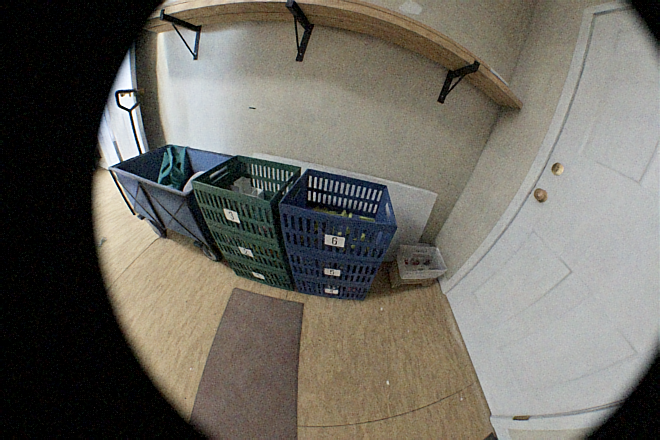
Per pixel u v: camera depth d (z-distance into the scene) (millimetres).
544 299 381
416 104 734
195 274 369
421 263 1032
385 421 250
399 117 760
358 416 250
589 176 306
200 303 297
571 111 356
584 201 322
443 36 394
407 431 217
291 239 459
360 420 237
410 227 1049
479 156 968
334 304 710
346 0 266
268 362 305
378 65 590
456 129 842
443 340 676
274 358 333
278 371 295
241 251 447
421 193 970
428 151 894
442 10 433
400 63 599
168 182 344
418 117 775
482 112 798
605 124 224
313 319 585
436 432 212
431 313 840
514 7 375
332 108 668
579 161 346
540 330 338
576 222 344
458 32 511
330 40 468
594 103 248
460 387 416
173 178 360
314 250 502
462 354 599
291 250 485
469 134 870
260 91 506
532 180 564
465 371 500
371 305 787
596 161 279
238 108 505
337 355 473
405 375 463
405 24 358
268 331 417
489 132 879
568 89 339
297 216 414
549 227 457
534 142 567
